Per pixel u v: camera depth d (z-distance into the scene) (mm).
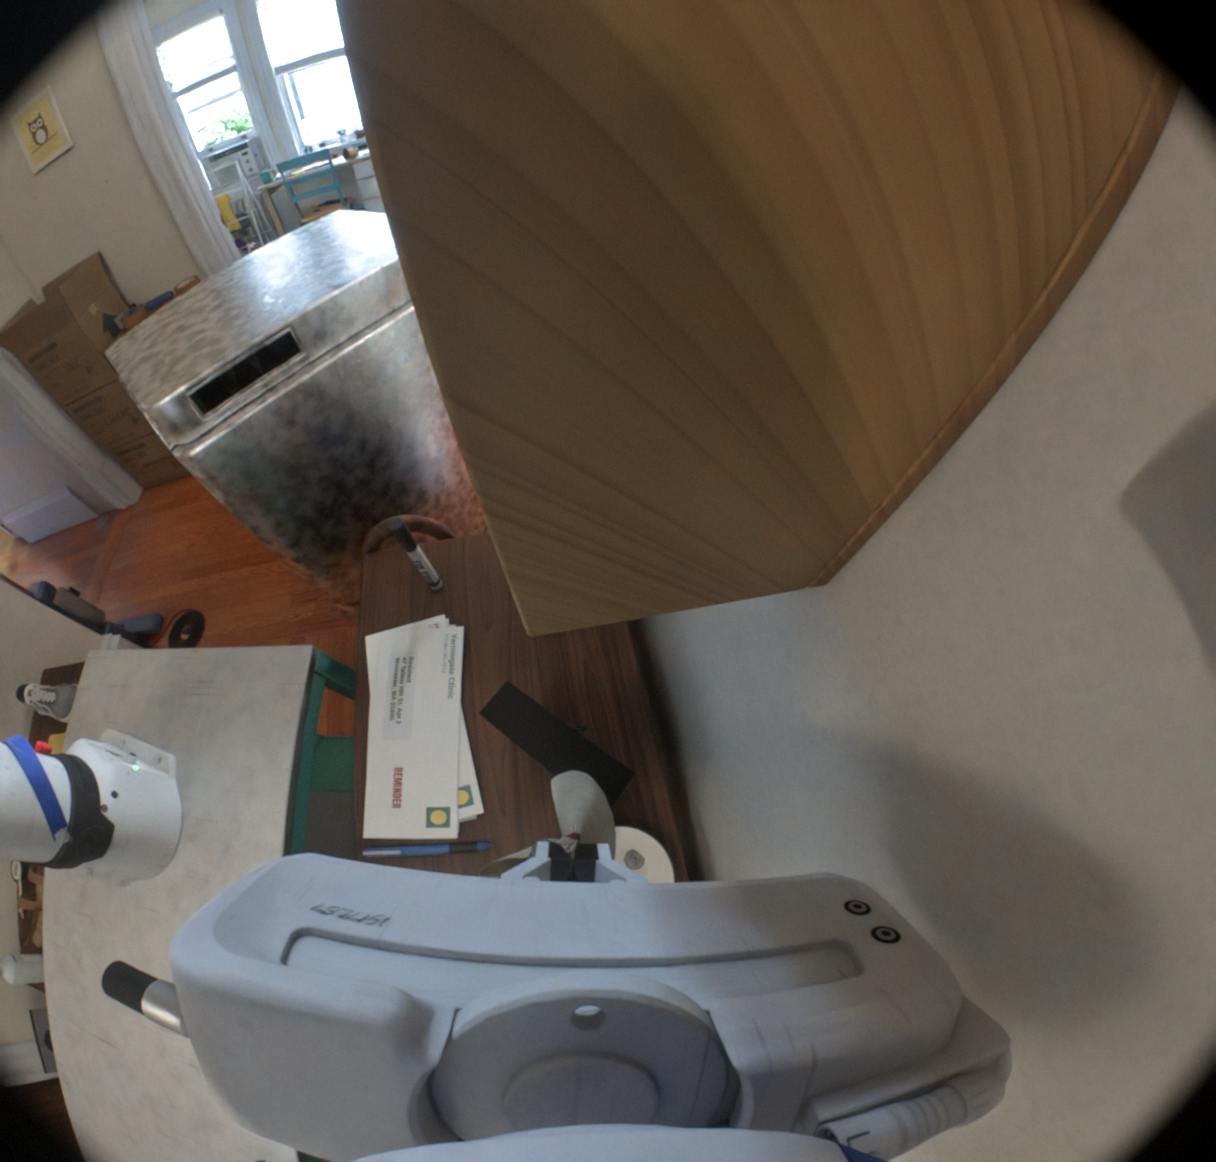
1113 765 63
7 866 509
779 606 217
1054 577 77
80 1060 191
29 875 492
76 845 241
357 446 819
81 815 254
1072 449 67
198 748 413
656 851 389
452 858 398
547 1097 58
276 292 638
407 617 522
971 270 54
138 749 396
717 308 59
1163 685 52
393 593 537
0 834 168
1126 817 58
